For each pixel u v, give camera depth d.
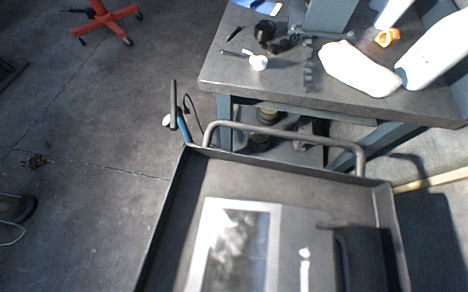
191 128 1.496
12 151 1.405
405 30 0.612
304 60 0.541
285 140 1.221
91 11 1.839
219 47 0.573
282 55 0.557
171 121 0.715
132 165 1.354
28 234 1.151
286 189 0.469
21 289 1.028
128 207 1.222
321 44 0.581
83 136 1.463
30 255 1.101
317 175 0.471
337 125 1.173
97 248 1.116
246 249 0.339
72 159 1.375
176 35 2.039
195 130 1.488
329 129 1.284
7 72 1.732
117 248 1.116
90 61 1.850
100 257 1.095
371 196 0.461
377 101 0.478
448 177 0.504
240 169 0.493
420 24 0.627
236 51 0.564
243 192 0.466
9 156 1.386
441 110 0.465
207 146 0.484
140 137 1.459
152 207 1.222
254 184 0.475
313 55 0.557
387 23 0.595
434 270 0.483
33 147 1.420
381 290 0.377
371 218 0.438
